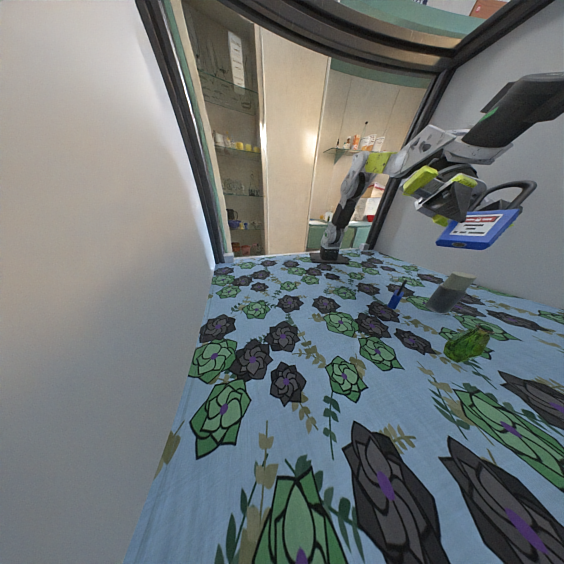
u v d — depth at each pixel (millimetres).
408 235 728
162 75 404
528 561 173
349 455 193
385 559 158
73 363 108
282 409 220
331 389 244
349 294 478
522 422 246
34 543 104
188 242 331
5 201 95
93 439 121
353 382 254
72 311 109
